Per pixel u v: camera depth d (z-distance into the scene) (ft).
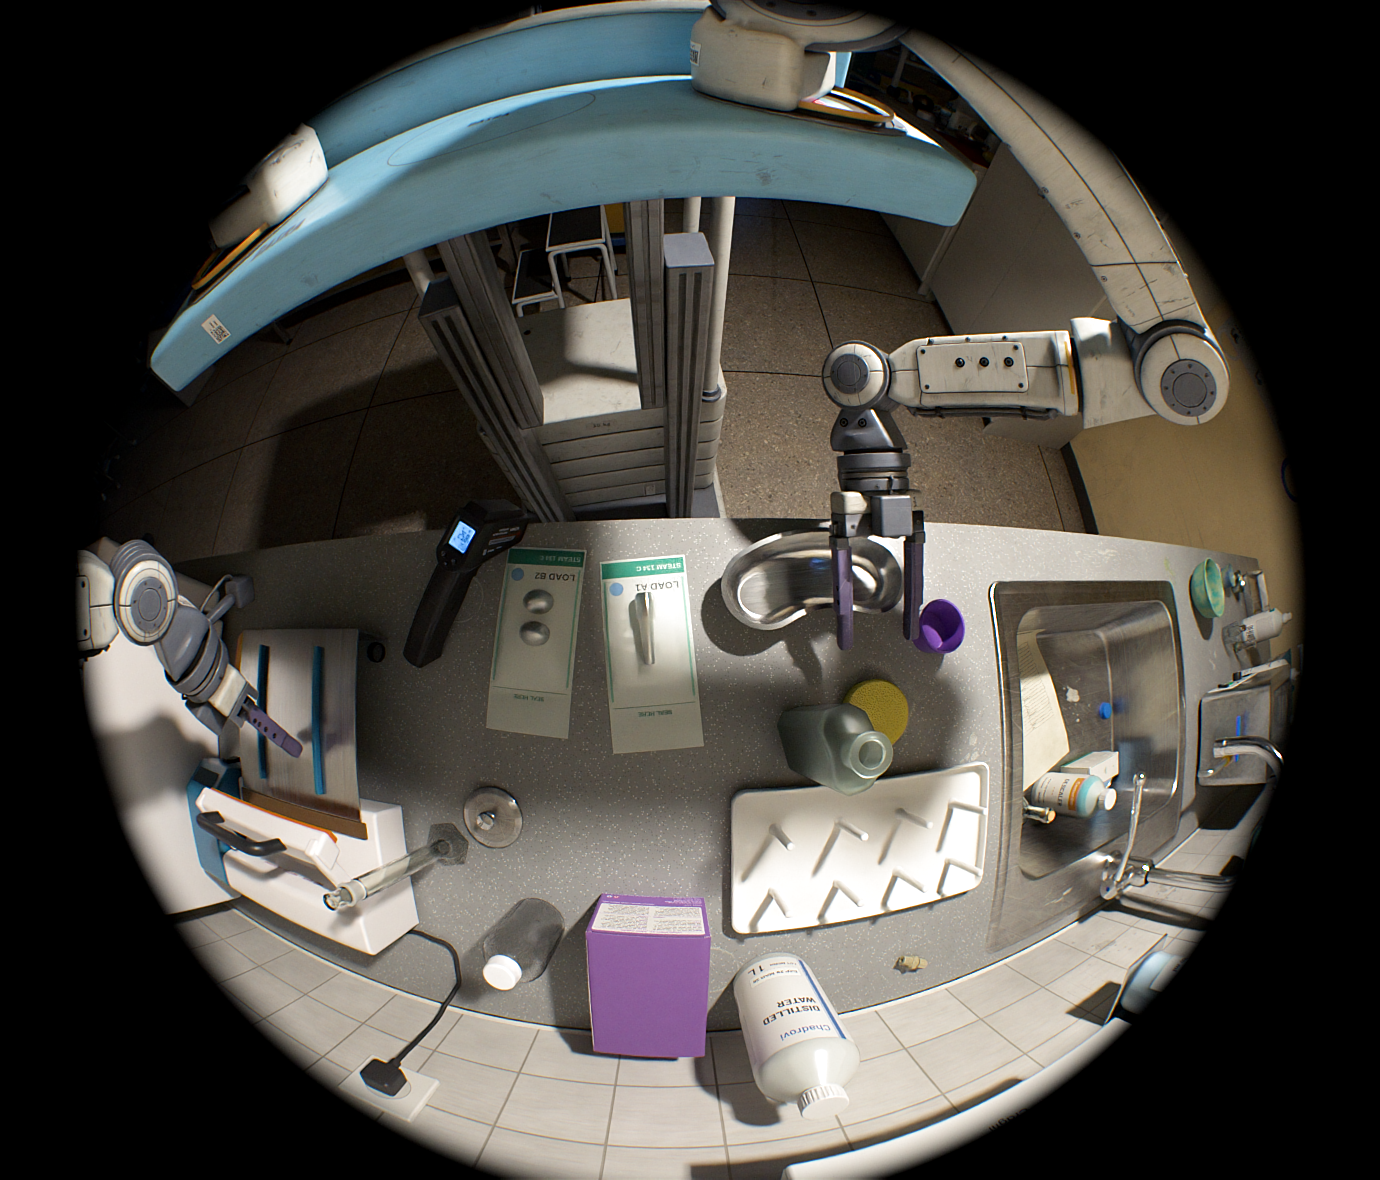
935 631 1.587
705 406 2.922
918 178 0.483
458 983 1.165
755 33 0.269
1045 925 1.258
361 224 0.413
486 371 1.772
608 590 1.585
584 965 1.250
